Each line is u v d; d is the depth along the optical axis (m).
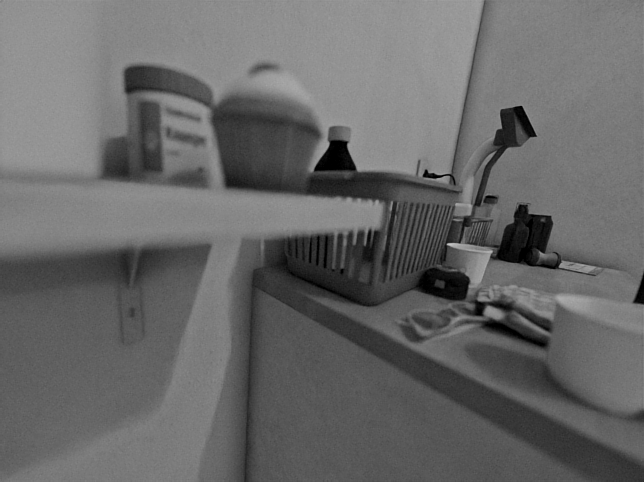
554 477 0.159
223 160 0.156
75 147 0.106
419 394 0.219
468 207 0.702
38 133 0.094
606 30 0.626
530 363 0.211
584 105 0.662
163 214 0.084
